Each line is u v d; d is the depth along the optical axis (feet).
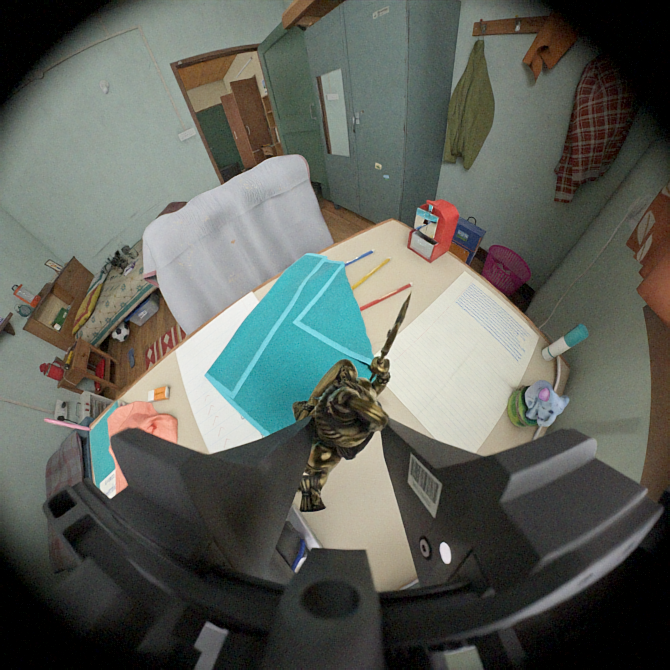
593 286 0.813
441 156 3.253
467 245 3.759
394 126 2.447
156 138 3.287
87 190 2.767
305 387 0.901
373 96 2.149
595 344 0.550
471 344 0.881
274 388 0.916
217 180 5.938
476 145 2.389
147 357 4.232
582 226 1.535
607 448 0.213
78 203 2.767
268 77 3.370
